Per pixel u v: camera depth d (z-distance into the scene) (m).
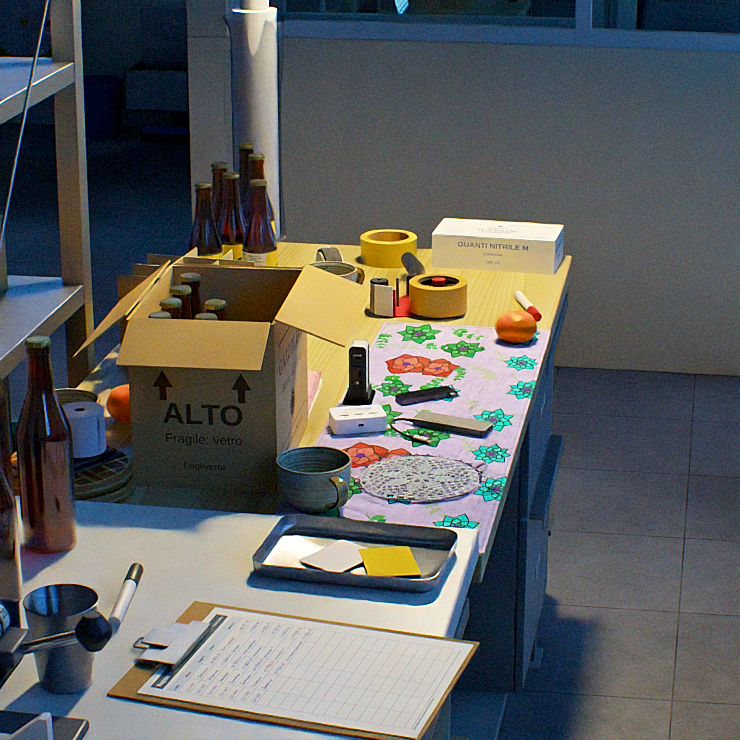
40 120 9.048
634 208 5.526
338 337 2.545
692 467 4.950
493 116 5.514
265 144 3.650
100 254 6.874
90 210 7.476
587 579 4.314
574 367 5.702
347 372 3.069
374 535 2.336
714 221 5.498
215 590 2.195
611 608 4.173
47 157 8.367
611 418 5.294
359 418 2.803
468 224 3.688
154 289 2.686
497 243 3.600
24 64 2.951
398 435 2.803
